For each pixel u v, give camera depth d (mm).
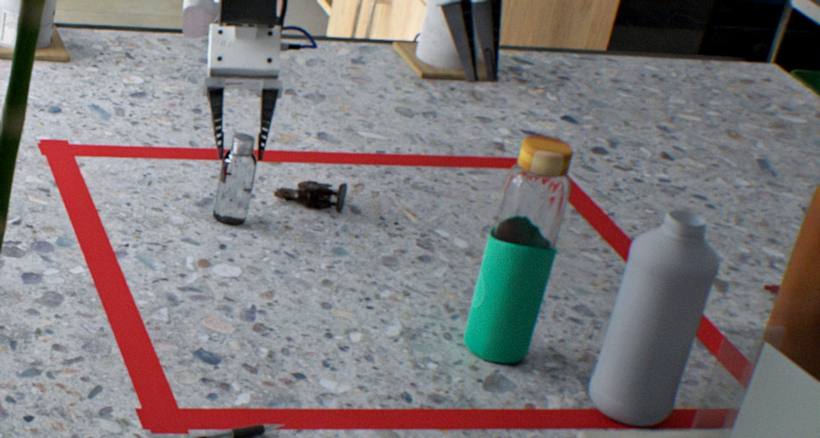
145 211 2124
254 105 2468
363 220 2172
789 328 1822
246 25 2047
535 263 1827
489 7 1881
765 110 2694
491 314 1864
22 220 2064
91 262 1989
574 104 2620
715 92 2740
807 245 1791
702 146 2528
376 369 1847
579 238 2198
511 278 1838
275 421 1733
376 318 1948
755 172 2462
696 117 2631
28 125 2314
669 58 2870
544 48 2842
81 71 2508
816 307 1796
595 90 2685
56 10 5319
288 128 2408
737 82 2795
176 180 2214
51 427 1678
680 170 2437
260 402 1762
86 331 1849
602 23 3636
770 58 4458
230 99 2478
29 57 926
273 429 1711
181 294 1946
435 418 1772
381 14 3893
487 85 2649
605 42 3659
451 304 1999
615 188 2353
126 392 1750
